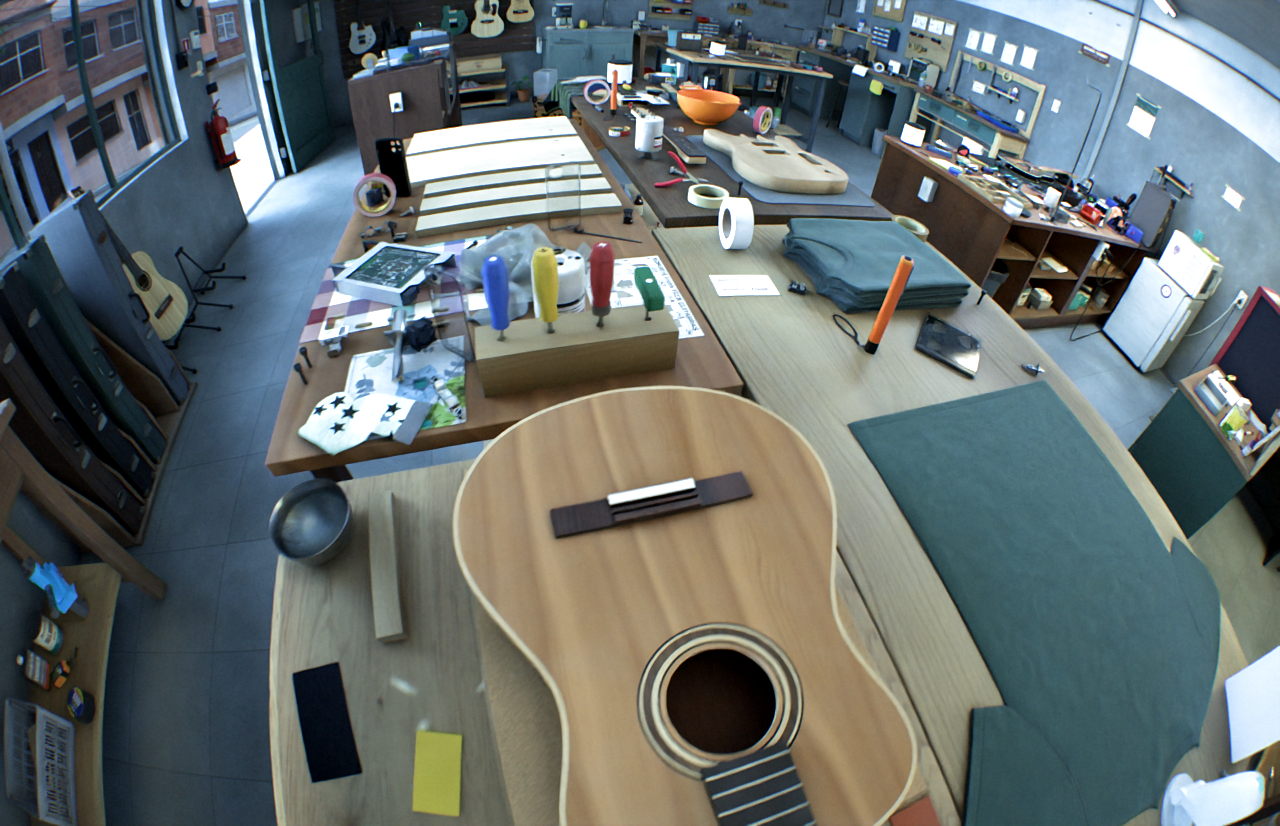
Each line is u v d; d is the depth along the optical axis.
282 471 0.589
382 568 0.480
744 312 0.845
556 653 0.356
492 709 0.401
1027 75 2.904
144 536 1.267
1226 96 1.179
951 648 0.463
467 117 4.635
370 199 1.089
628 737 0.317
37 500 0.889
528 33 4.673
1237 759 0.243
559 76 4.870
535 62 5.005
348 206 3.047
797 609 0.390
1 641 0.543
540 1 4.428
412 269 0.842
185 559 1.250
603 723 0.323
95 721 0.649
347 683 0.406
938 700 0.423
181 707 0.924
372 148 2.618
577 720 0.323
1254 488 1.681
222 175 2.510
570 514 0.437
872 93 4.279
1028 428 0.698
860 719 0.326
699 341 0.783
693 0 4.798
